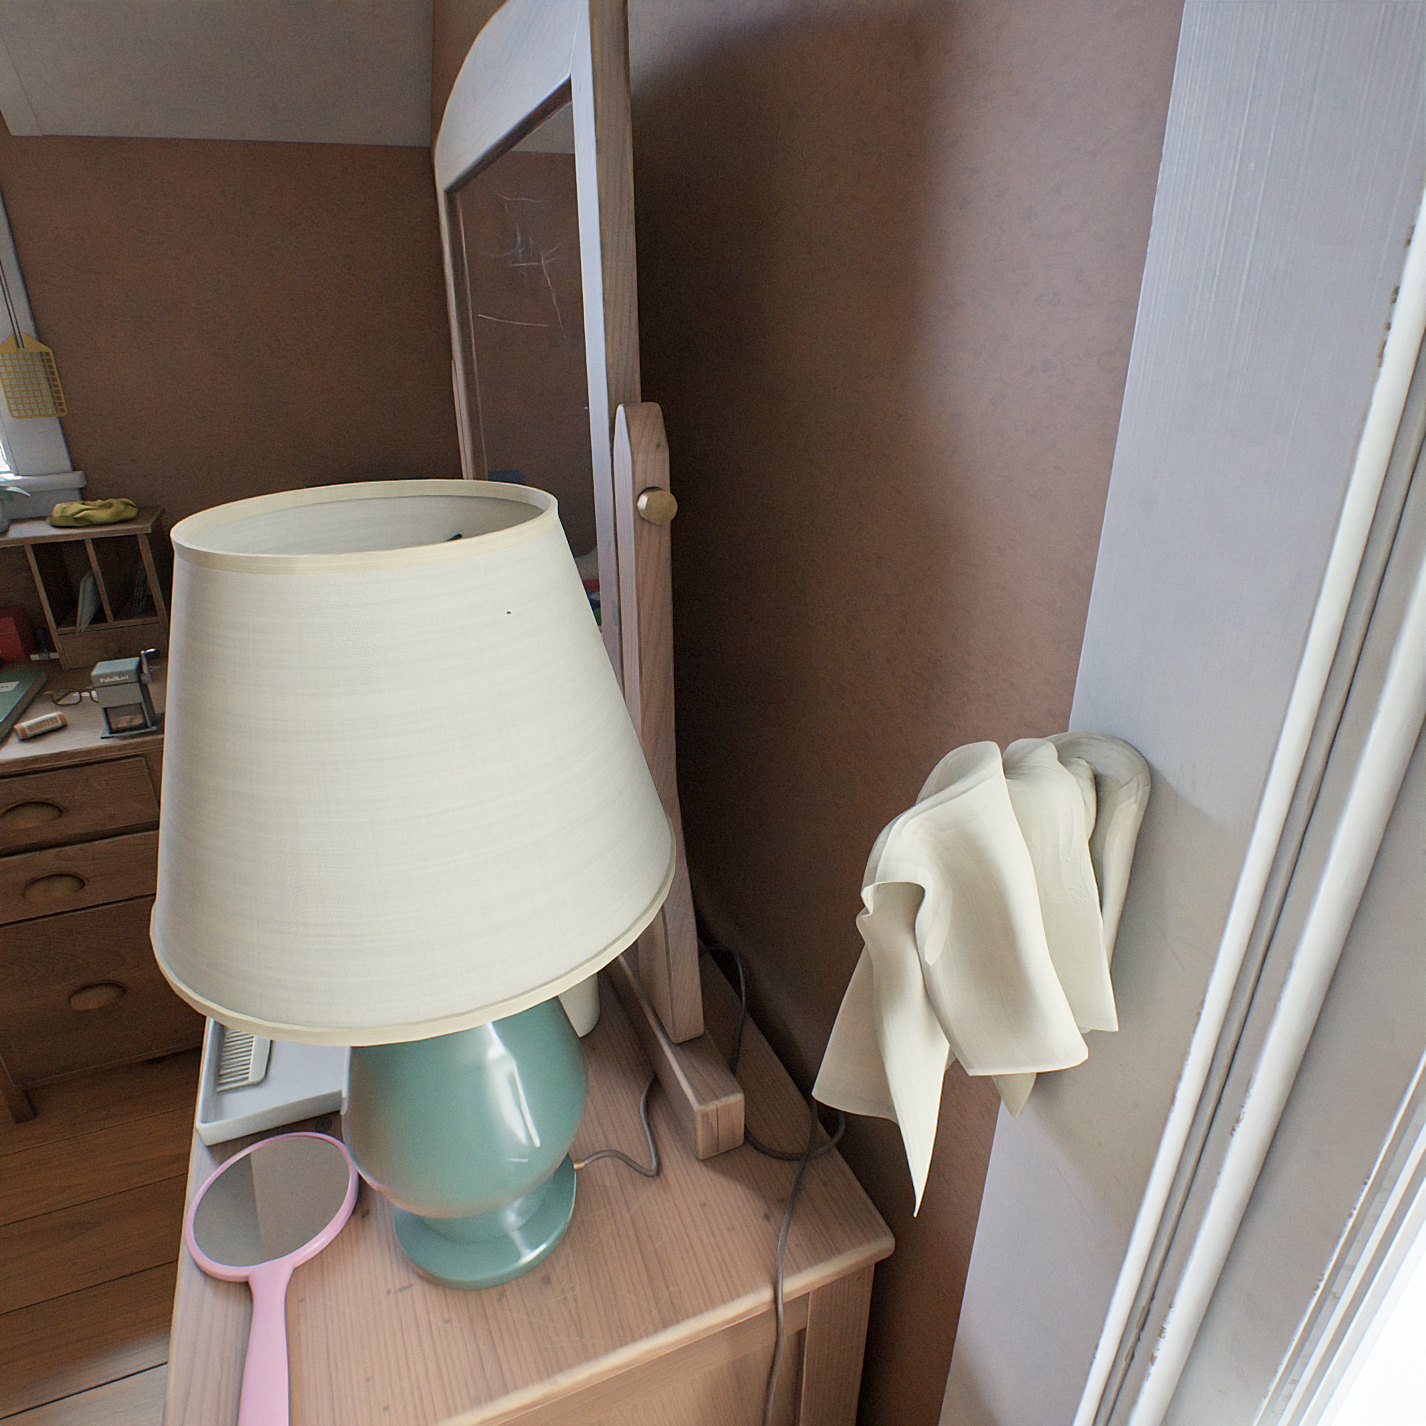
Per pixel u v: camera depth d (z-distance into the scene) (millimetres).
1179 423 318
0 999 1538
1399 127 236
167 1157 1584
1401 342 252
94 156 1625
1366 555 282
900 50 446
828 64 505
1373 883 332
